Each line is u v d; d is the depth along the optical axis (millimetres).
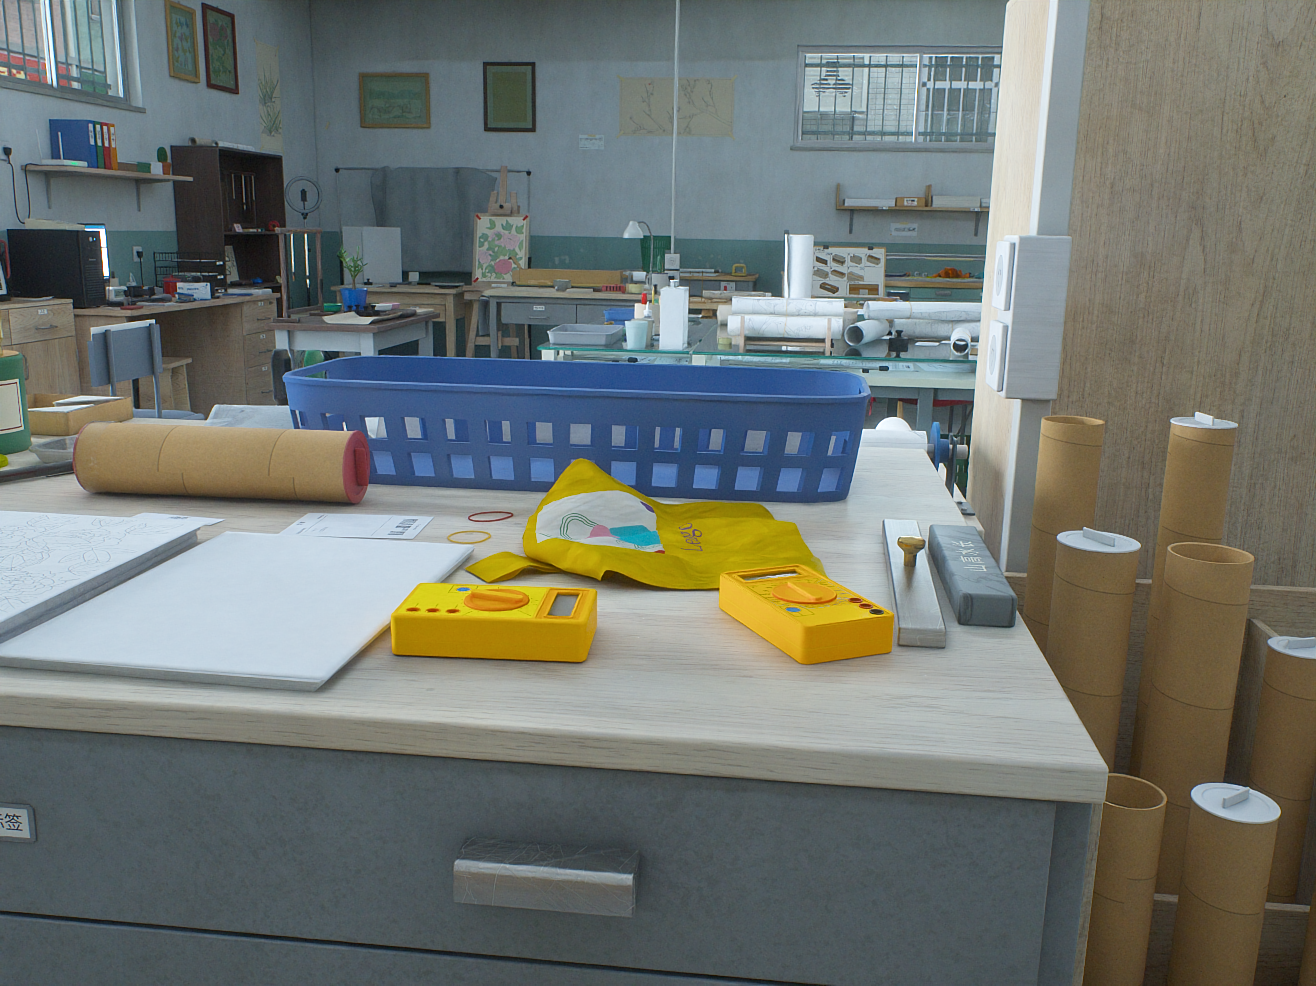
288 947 688
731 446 1154
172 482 1118
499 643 727
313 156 8948
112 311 5369
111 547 904
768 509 1142
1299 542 1609
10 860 698
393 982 685
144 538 931
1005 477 1803
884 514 1131
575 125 8722
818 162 8577
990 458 1945
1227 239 1532
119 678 690
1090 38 1497
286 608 798
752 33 8431
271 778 664
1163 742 1190
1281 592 1456
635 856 641
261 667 691
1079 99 1377
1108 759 1217
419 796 655
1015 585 1494
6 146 5478
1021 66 1825
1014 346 1424
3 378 1316
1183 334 1565
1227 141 1506
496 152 8835
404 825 661
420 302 8244
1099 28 1493
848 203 8379
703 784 633
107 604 798
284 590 836
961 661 745
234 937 692
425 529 1041
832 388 1345
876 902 637
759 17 8401
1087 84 1510
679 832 641
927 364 3749
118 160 6397
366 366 1402
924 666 735
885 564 960
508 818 652
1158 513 1622
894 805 623
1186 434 1324
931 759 611
